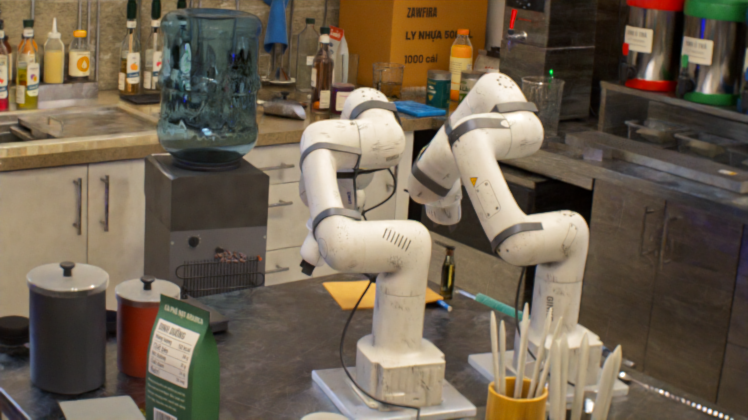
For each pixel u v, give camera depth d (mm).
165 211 3119
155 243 3220
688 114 4023
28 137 3717
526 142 2040
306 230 3982
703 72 3606
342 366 2056
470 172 1974
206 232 3123
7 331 2025
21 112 3874
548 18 4081
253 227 3171
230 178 3119
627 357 3562
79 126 3776
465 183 1993
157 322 1720
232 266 3170
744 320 3200
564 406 1608
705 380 3320
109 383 1928
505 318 2322
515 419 1660
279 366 2042
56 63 4115
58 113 3947
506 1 4233
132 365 1956
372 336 1912
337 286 2454
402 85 4635
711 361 3300
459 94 4405
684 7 3675
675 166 3498
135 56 4247
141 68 4437
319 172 1902
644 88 3808
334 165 1933
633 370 2079
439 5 4654
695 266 3335
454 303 2396
